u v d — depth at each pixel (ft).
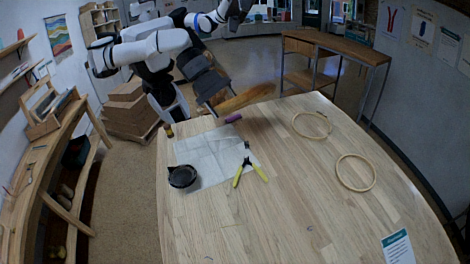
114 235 3.476
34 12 2.121
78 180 3.950
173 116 3.145
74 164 4.166
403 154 4.556
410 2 2.480
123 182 4.913
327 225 1.216
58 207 2.331
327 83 5.789
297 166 1.728
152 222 3.926
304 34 4.946
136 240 3.472
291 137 2.053
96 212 3.945
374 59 3.242
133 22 14.977
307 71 6.631
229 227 1.303
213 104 7.052
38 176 1.912
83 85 6.939
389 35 3.888
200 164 1.834
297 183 1.576
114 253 3.063
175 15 2.452
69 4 4.506
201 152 1.965
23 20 1.647
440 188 2.811
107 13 8.841
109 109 5.752
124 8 13.521
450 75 2.127
